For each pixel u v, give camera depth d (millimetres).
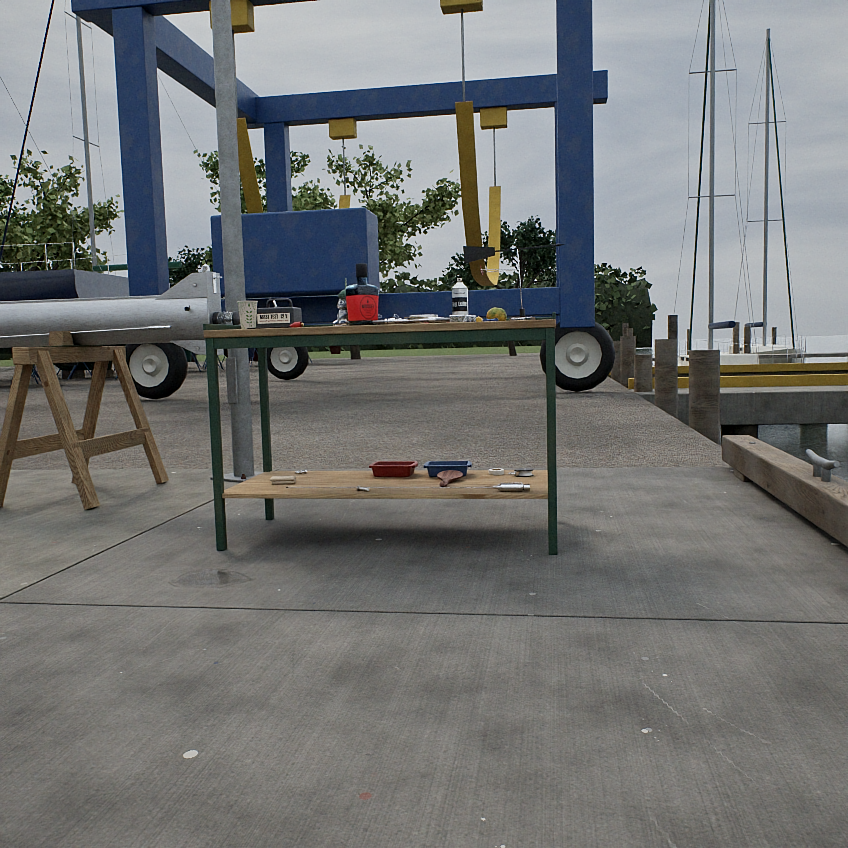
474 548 3028
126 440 4482
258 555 3013
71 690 1848
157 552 3100
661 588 2481
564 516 3538
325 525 3490
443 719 1654
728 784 1385
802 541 2998
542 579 2610
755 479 3954
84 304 4255
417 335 2905
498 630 2158
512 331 2852
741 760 1463
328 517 3653
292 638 2141
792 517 3397
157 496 4305
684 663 1905
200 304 4143
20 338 4321
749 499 3796
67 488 4642
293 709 1719
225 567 2859
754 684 1780
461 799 1362
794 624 2142
